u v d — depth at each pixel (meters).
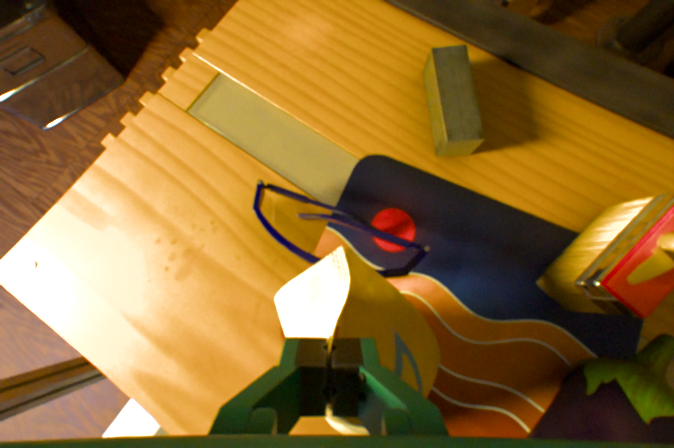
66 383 0.517
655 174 0.298
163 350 0.285
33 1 0.960
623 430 0.197
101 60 1.185
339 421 0.115
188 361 0.282
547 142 0.311
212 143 0.331
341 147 0.322
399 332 0.192
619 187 0.297
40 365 1.063
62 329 0.295
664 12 1.052
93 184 0.327
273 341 0.282
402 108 0.328
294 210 0.309
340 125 0.327
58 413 1.026
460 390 0.263
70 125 1.269
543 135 0.313
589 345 0.266
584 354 0.265
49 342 1.079
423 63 0.339
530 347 0.268
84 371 0.547
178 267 0.302
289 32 0.357
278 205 0.311
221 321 0.289
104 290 0.301
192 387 0.277
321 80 0.341
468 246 0.290
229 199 0.315
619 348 0.264
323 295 0.127
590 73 0.318
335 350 0.097
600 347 0.265
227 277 0.297
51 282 0.306
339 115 0.330
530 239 0.288
